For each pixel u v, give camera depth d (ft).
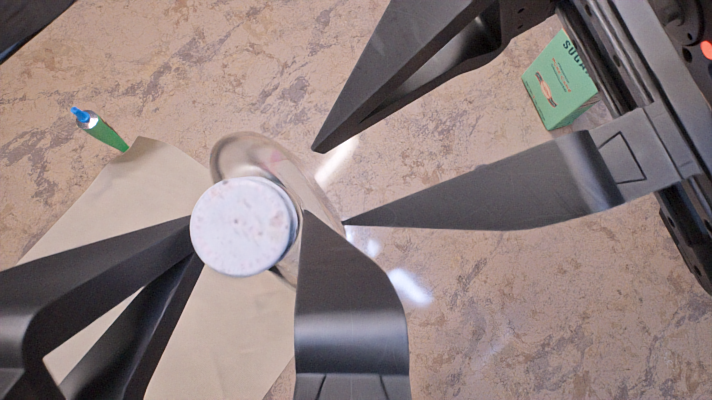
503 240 1.788
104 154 1.772
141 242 0.350
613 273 1.782
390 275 1.722
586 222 1.831
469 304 1.713
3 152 1.748
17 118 1.787
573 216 0.317
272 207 0.381
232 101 1.867
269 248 0.382
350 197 1.793
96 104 1.824
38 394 0.242
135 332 0.361
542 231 1.808
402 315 0.237
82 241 1.671
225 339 1.619
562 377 1.665
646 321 1.741
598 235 1.819
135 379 0.339
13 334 0.229
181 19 1.952
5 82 1.823
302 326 0.232
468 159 1.869
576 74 1.631
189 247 0.413
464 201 0.372
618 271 1.786
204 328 1.624
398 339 0.230
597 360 1.690
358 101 0.430
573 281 1.763
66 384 0.329
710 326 1.752
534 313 1.720
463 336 1.680
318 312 0.239
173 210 1.728
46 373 0.247
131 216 1.711
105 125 1.490
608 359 1.693
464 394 1.627
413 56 0.386
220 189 0.380
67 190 1.726
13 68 1.841
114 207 1.717
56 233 1.677
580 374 1.672
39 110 1.802
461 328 1.688
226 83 1.887
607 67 0.409
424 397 1.616
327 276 0.286
